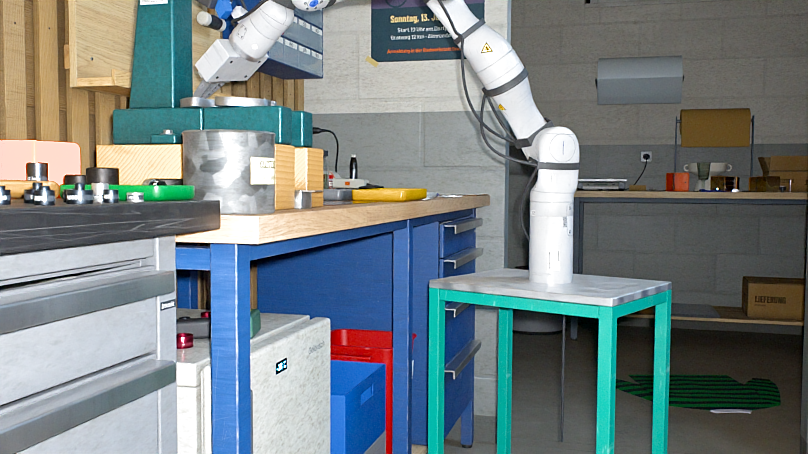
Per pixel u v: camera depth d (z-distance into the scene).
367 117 2.903
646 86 4.815
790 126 4.885
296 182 1.293
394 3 2.850
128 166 1.233
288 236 1.080
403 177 2.878
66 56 1.658
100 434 0.828
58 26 1.663
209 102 1.256
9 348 0.701
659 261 5.137
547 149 1.629
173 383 0.963
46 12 1.606
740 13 4.925
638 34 5.094
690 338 4.800
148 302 0.908
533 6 5.262
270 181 1.064
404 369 1.906
